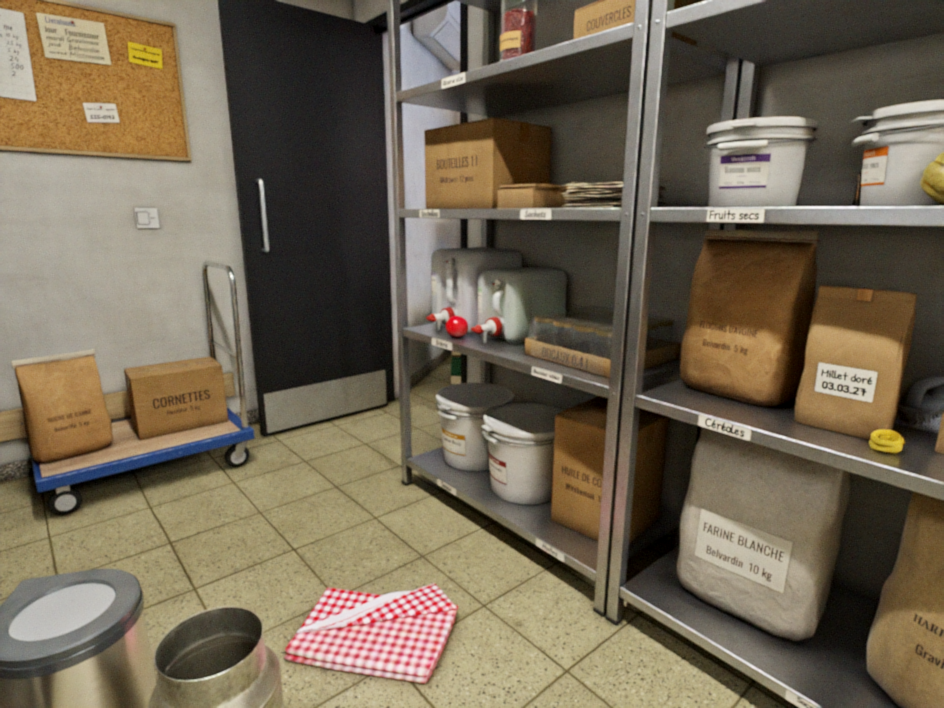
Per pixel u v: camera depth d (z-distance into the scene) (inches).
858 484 54.33
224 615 44.01
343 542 71.79
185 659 43.97
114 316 93.29
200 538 72.49
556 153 76.41
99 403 82.13
